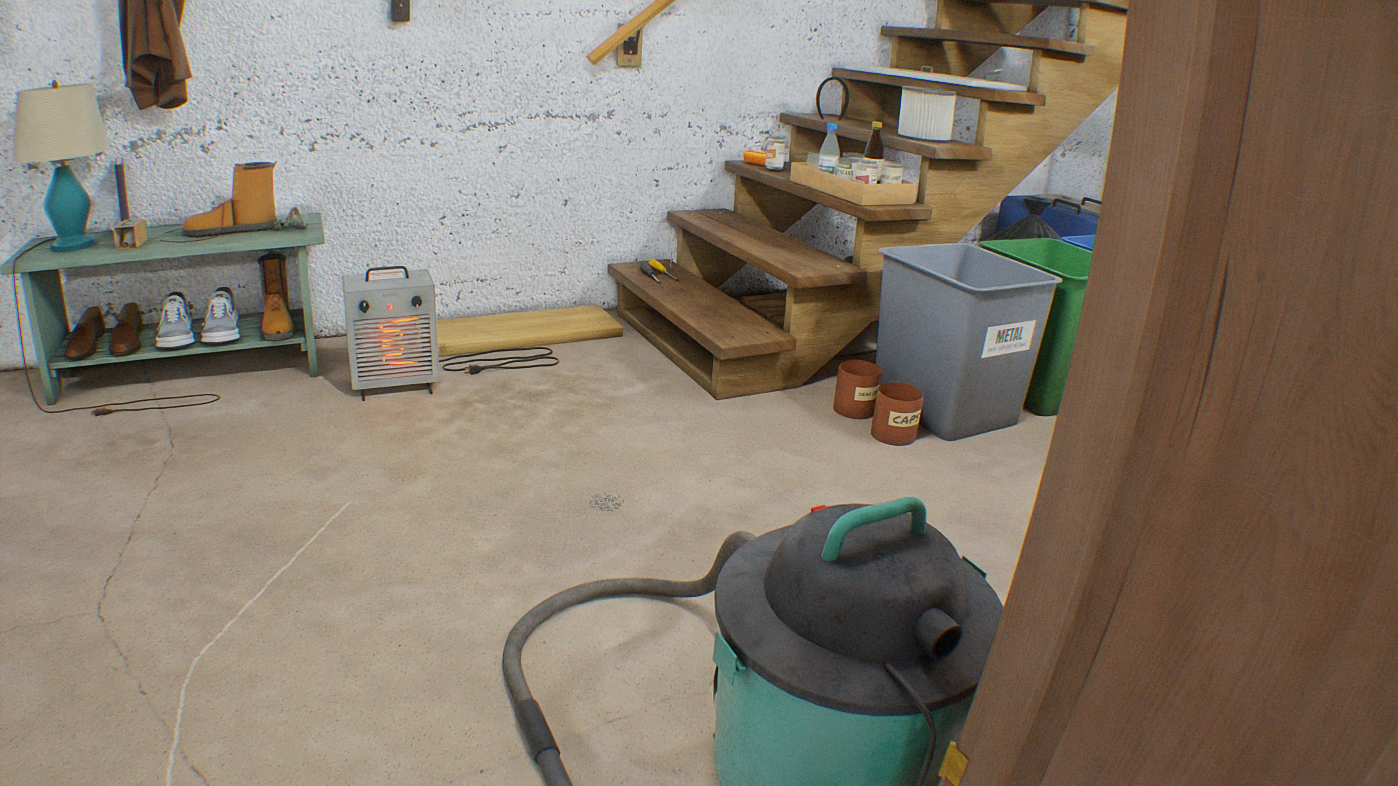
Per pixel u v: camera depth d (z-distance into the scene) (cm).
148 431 206.0
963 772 73.8
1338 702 39.3
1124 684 56.1
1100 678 58.4
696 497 192.5
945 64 330.4
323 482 189.6
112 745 107.6
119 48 220.9
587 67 283.6
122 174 218.1
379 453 204.8
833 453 214.8
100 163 228.9
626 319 304.9
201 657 129.7
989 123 251.6
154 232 233.9
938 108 248.4
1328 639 40.4
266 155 250.4
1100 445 58.1
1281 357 43.8
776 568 97.6
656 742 121.3
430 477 195.3
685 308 263.5
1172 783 51.2
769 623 93.6
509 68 273.2
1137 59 51.3
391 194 271.3
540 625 147.2
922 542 96.5
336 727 119.0
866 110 322.1
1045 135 263.7
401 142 267.1
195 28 228.5
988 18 331.7
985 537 177.2
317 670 130.8
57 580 143.0
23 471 179.7
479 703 127.3
